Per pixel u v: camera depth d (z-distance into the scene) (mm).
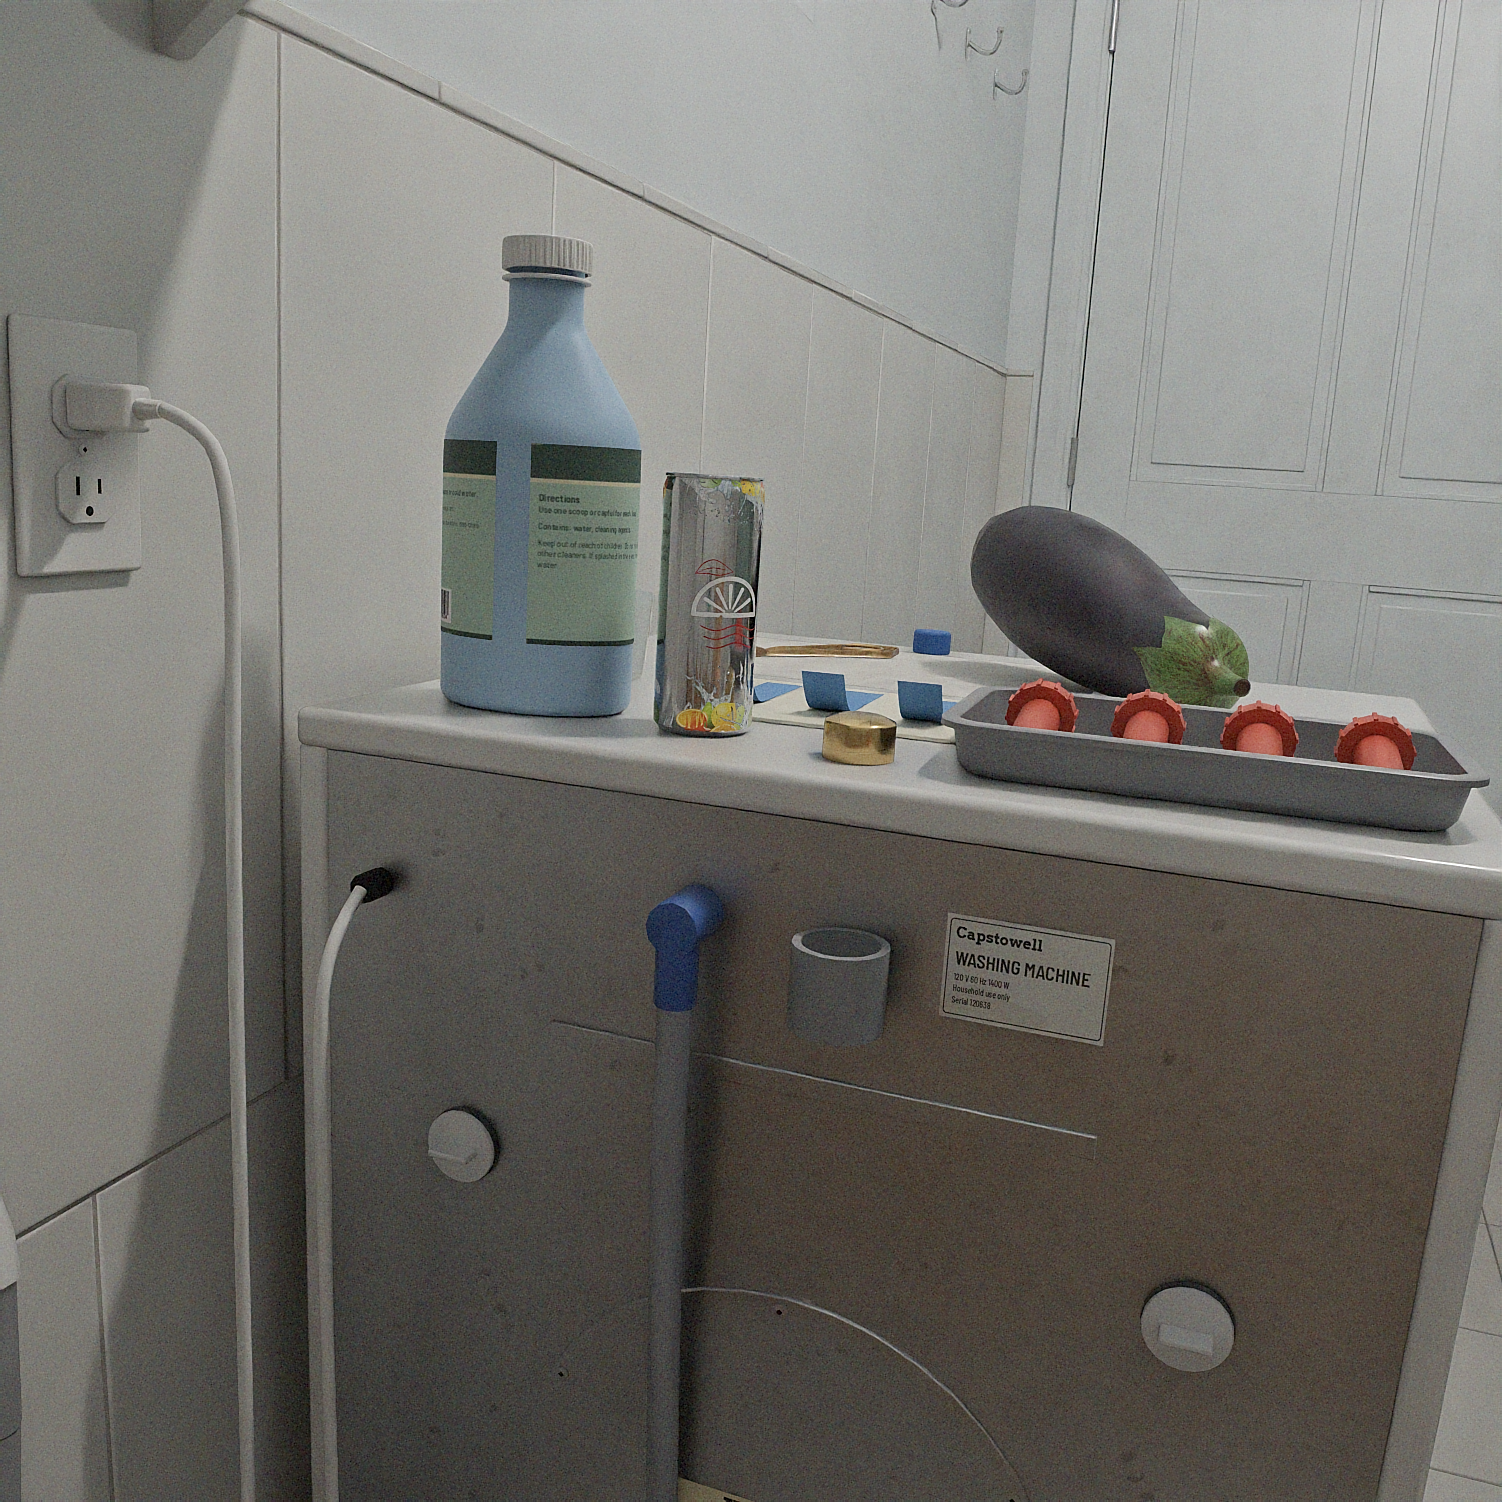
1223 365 2514
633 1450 741
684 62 1187
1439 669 2470
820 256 1580
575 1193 727
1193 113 2459
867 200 1719
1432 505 2427
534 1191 736
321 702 826
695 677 704
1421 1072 564
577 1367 743
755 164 1365
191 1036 755
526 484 717
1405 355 2408
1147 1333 618
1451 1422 1503
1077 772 631
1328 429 2468
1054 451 2634
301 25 733
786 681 927
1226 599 2582
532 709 741
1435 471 2418
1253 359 2494
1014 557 956
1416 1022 561
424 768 715
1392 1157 574
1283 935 575
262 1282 841
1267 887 575
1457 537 2421
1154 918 593
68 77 601
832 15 1518
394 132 821
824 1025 606
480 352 939
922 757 695
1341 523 2485
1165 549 2603
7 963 632
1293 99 2398
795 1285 688
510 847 704
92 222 624
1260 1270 602
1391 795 587
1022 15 2426
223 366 715
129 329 653
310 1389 820
